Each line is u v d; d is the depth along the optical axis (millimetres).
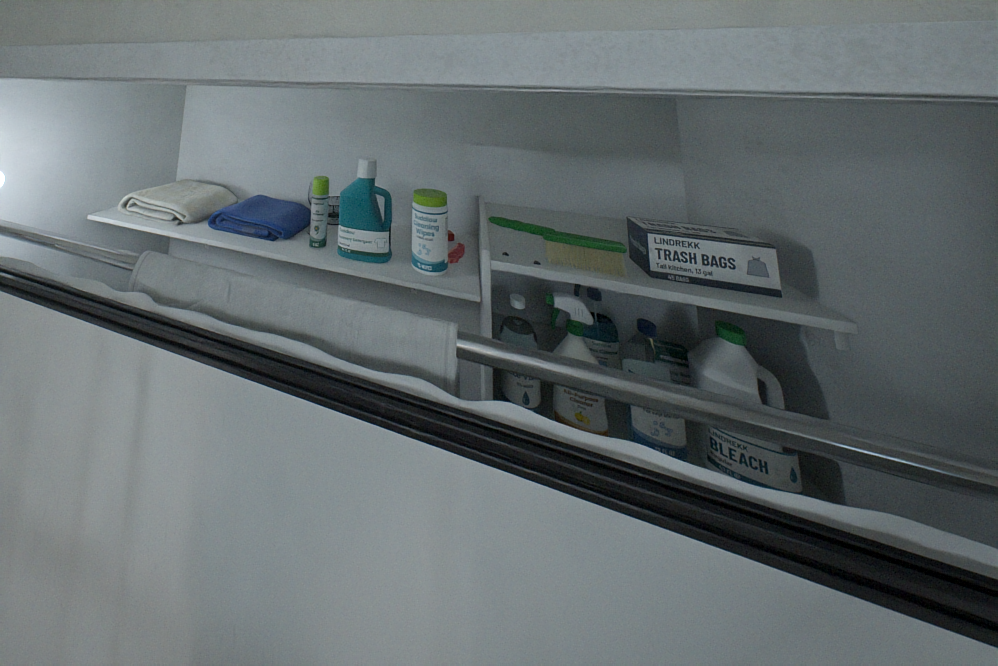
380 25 411
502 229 951
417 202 964
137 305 446
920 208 494
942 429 473
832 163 614
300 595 331
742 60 289
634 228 773
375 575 306
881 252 542
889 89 259
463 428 278
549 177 1160
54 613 415
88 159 1276
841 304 602
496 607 281
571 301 767
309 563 332
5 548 440
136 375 432
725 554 243
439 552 296
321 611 318
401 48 385
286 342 372
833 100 310
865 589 201
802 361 674
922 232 492
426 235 931
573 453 262
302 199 1431
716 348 696
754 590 235
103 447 421
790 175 695
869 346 560
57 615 413
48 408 455
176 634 364
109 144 1350
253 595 344
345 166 1394
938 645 215
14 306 510
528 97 1218
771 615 231
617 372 334
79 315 420
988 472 254
